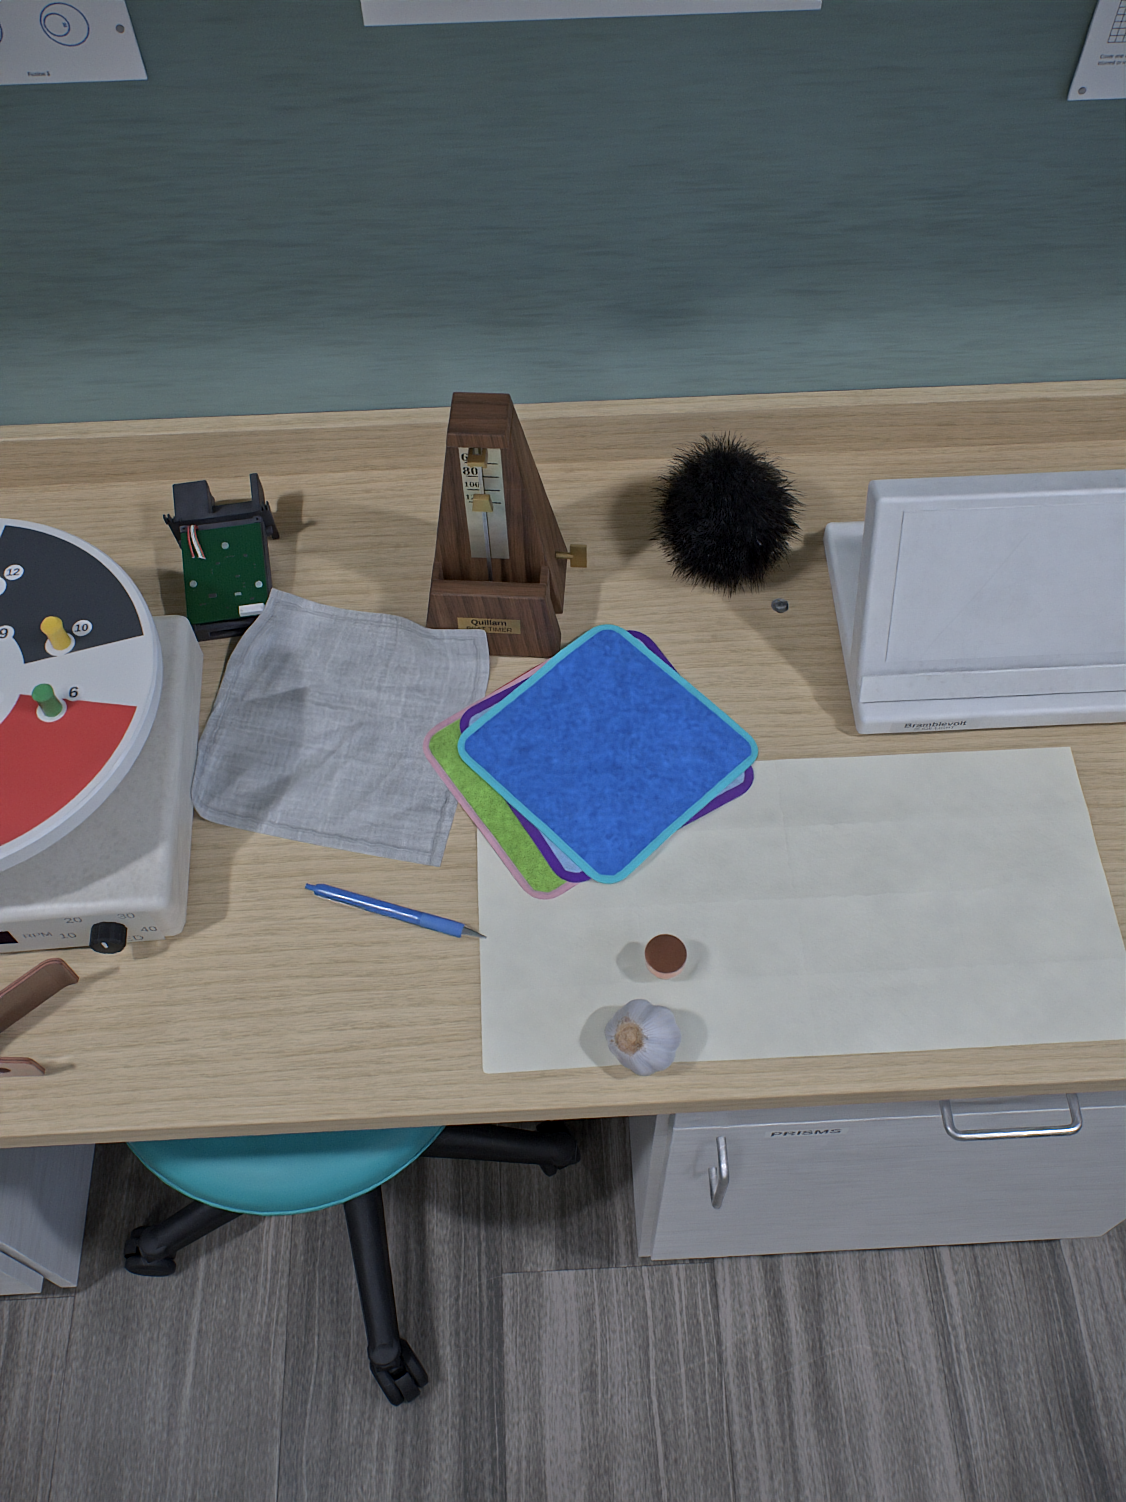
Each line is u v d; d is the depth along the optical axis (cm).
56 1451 154.2
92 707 97.1
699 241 110.3
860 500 125.8
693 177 105.2
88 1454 154.0
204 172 102.8
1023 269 114.2
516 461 103.2
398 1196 168.0
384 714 114.4
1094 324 119.7
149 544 123.8
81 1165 166.3
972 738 113.0
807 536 123.7
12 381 119.2
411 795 110.5
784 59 97.4
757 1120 110.9
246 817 109.6
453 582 112.4
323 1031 100.8
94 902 99.1
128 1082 99.0
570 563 117.2
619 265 111.9
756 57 97.2
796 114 101.1
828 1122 112.5
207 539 118.5
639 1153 148.7
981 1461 153.0
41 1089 98.8
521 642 115.5
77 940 102.3
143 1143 122.5
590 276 112.7
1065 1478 152.1
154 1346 159.6
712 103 100.1
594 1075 99.0
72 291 111.4
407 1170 169.5
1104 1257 163.8
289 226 107.2
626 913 105.2
